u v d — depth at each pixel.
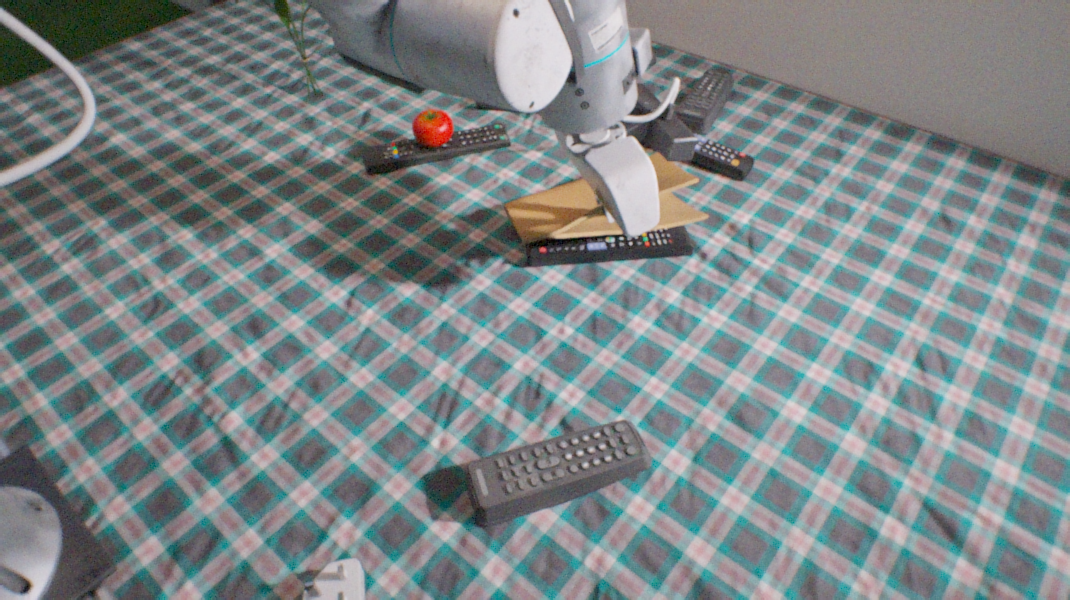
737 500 0.596
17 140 1.056
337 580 0.533
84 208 0.923
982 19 0.880
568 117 0.630
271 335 0.748
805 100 1.078
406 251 0.842
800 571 0.550
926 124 1.004
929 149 0.974
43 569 0.527
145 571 0.562
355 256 0.838
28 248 0.866
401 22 0.535
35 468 0.604
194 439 0.654
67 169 0.993
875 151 0.973
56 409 0.683
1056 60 0.851
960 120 0.969
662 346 0.724
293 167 0.979
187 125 1.071
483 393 0.686
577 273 0.807
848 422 0.650
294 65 1.207
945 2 0.898
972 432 0.637
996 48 0.888
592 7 0.549
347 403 0.681
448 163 0.975
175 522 0.593
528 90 0.520
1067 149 0.898
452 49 0.509
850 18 0.991
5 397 0.695
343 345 0.736
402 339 0.740
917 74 0.973
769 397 0.673
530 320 0.755
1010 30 0.866
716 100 1.034
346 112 1.085
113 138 1.051
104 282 0.816
